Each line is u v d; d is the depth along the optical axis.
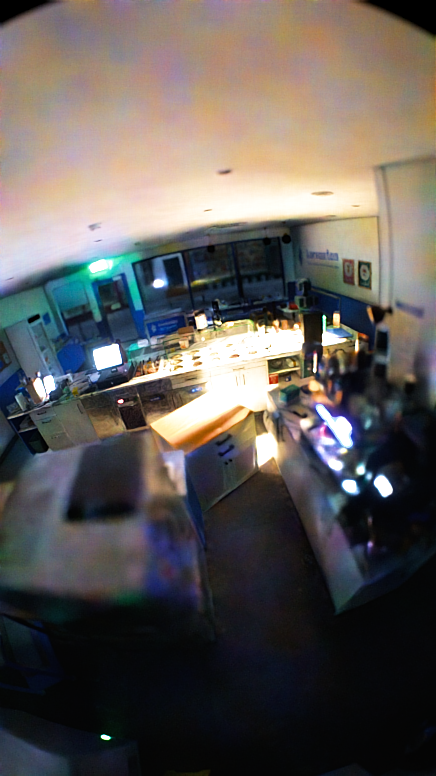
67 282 5.980
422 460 0.753
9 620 1.285
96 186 0.829
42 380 3.298
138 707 0.986
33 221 0.945
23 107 0.175
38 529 0.806
